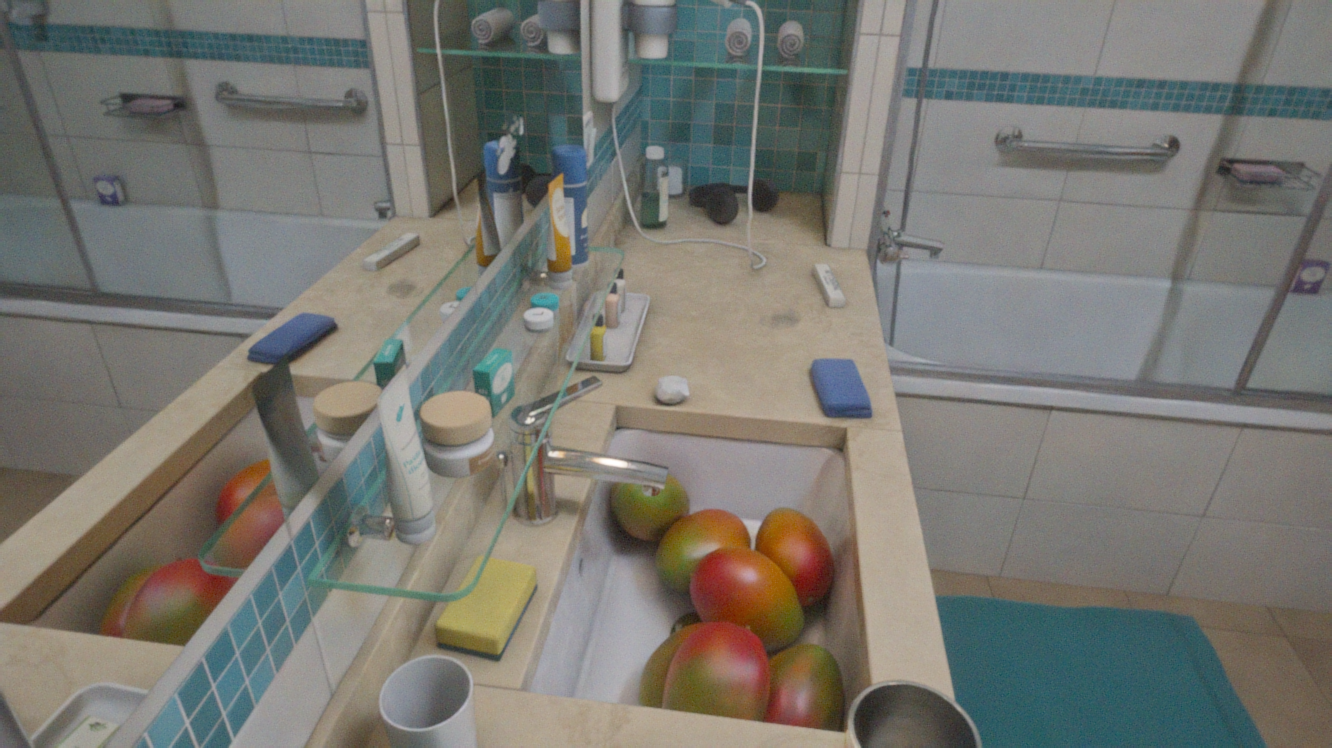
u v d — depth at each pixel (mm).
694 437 1195
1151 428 1852
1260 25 2045
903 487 1032
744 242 1722
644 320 1406
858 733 583
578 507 984
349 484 666
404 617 767
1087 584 2094
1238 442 1840
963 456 1954
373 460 706
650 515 1095
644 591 1107
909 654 807
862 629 857
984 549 2082
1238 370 2413
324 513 630
